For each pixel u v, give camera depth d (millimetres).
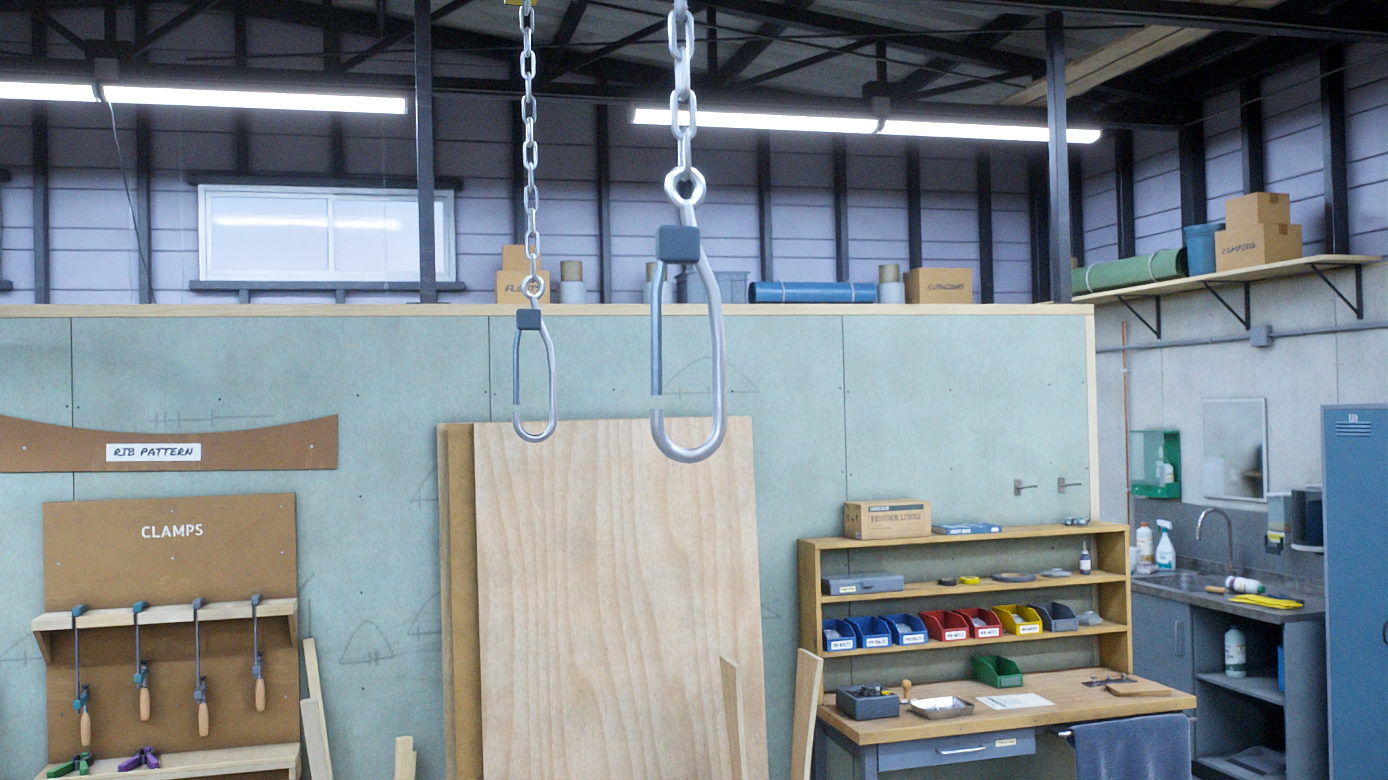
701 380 3788
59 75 4668
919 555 3983
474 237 6664
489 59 6704
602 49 5282
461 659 3461
